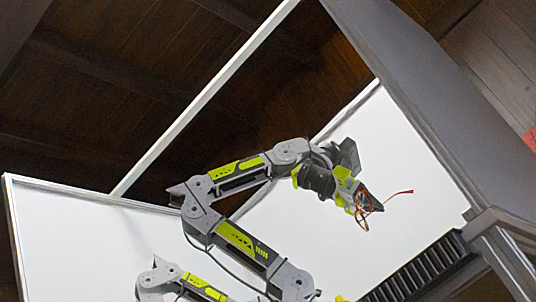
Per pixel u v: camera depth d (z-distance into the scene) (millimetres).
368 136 2211
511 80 2839
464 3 3073
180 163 4024
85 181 3785
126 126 3558
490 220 814
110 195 2132
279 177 1304
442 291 845
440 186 1973
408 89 981
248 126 3813
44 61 2991
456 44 3081
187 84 3494
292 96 3767
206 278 2225
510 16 2922
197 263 2249
